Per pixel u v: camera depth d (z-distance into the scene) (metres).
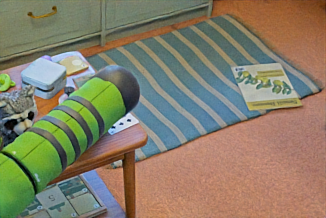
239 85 3.169
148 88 3.144
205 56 3.326
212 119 3.011
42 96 2.248
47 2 3.082
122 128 2.168
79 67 2.359
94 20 3.251
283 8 3.651
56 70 2.267
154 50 3.336
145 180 2.760
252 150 2.906
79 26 3.226
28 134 1.417
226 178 2.788
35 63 2.287
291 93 3.144
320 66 3.322
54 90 2.251
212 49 3.365
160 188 2.735
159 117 3.011
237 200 2.710
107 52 3.307
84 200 2.412
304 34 3.498
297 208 2.696
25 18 3.074
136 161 2.826
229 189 2.748
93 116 1.478
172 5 3.417
